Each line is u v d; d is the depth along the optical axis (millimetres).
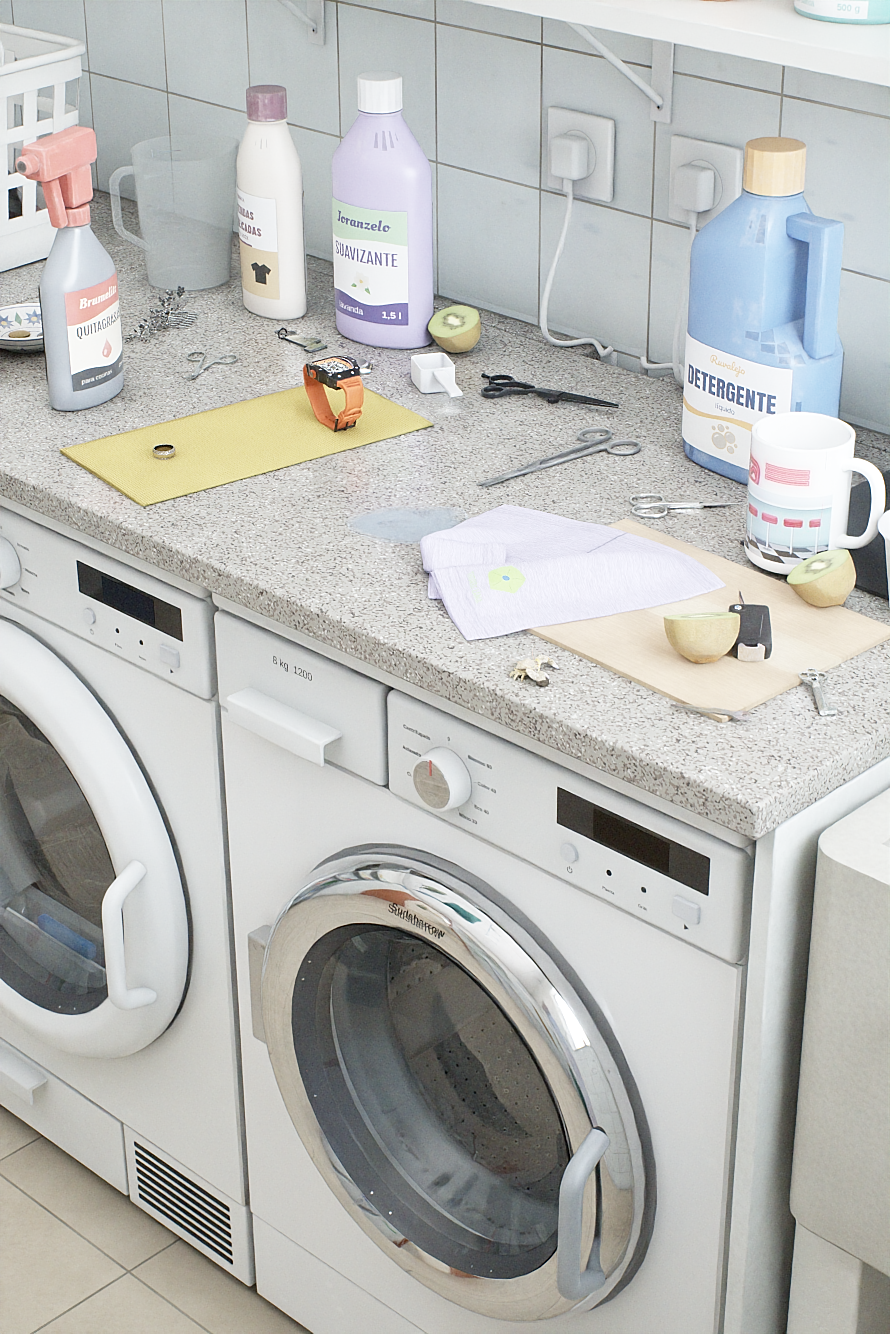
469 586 1915
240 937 2250
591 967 1895
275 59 2655
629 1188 1916
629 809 1790
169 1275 2521
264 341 2476
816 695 1767
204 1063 2380
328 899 2041
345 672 1985
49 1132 2681
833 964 1688
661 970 1836
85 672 2283
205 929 2290
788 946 1736
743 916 1751
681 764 1690
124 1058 2494
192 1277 2518
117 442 2224
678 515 2073
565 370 2392
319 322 2527
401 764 1969
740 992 1786
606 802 1804
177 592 2121
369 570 1980
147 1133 2516
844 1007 1695
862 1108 1718
